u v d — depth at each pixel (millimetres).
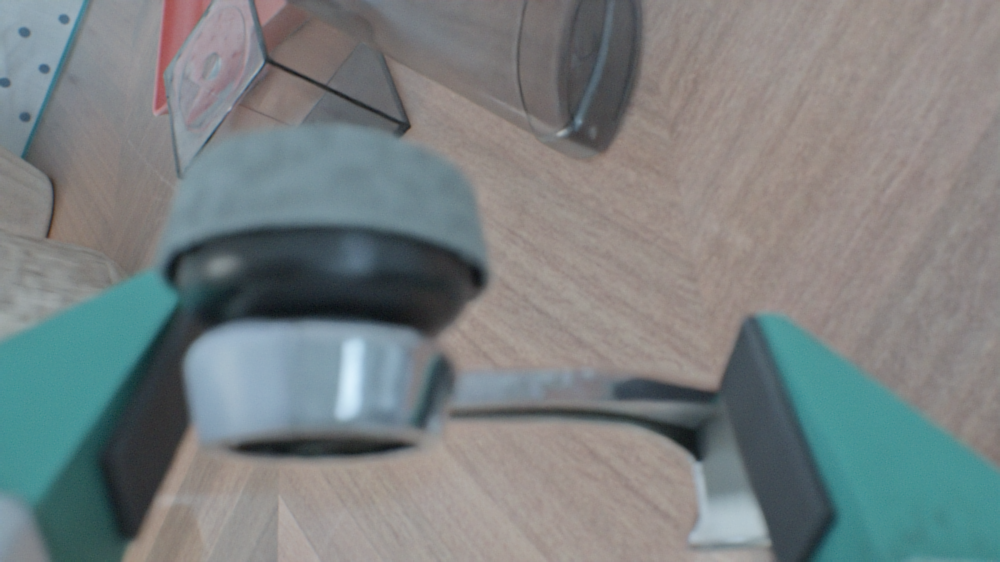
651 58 284
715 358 241
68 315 81
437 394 70
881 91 224
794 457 80
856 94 229
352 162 67
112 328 80
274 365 63
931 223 207
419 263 69
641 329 261
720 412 128
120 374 74
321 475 360
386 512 325
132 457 72
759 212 242
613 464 257
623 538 248
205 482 428
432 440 72
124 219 593
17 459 63
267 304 67
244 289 67
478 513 291
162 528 449
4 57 770
